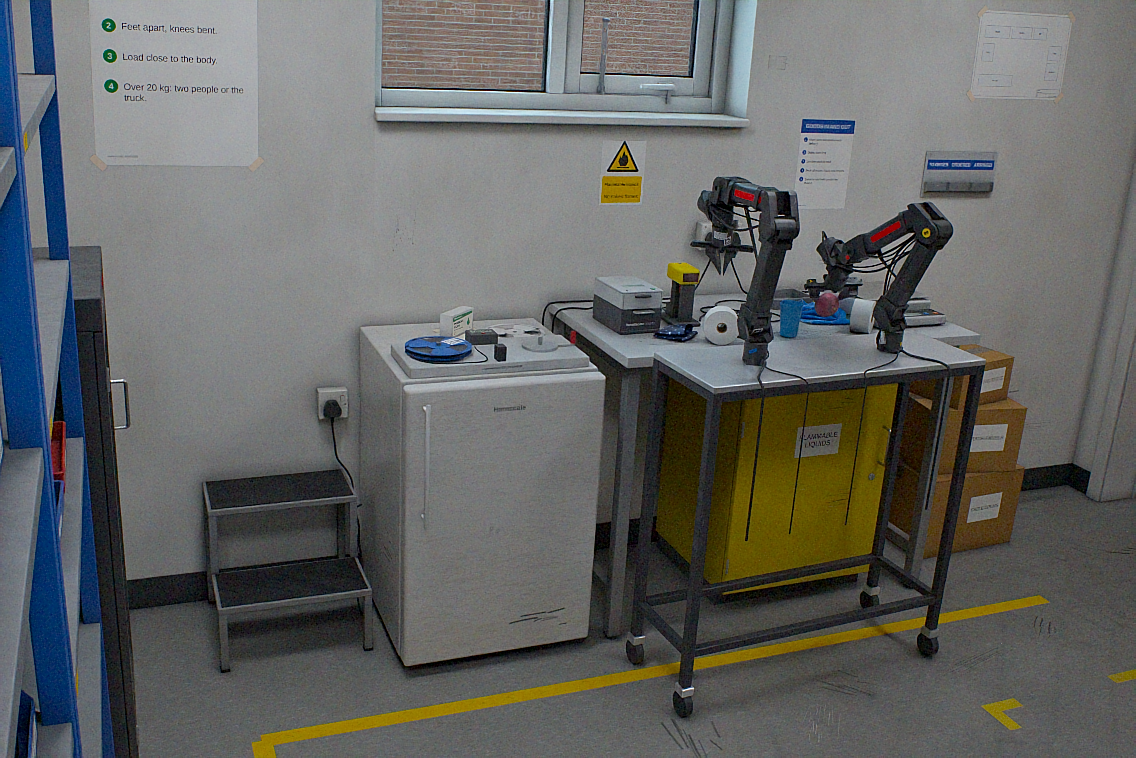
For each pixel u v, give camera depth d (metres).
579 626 3.229
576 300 3.512
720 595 3.558
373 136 3.162
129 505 3.232
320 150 3.120
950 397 3.523
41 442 1.190
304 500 3.205
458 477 2.933
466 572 3.033
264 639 3.222
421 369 2.876
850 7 3.593
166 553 3.319
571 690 3.068
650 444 2.998
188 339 3.148
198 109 2.967
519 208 3.392
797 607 3.573
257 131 3.041
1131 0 4.008
